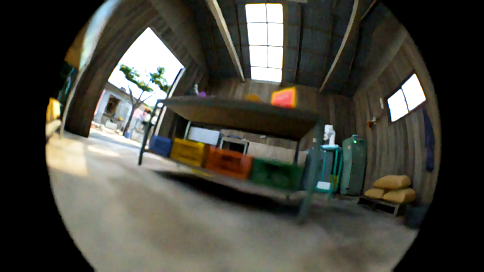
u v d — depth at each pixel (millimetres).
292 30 1937
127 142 2225
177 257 215
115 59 847
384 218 419
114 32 518
